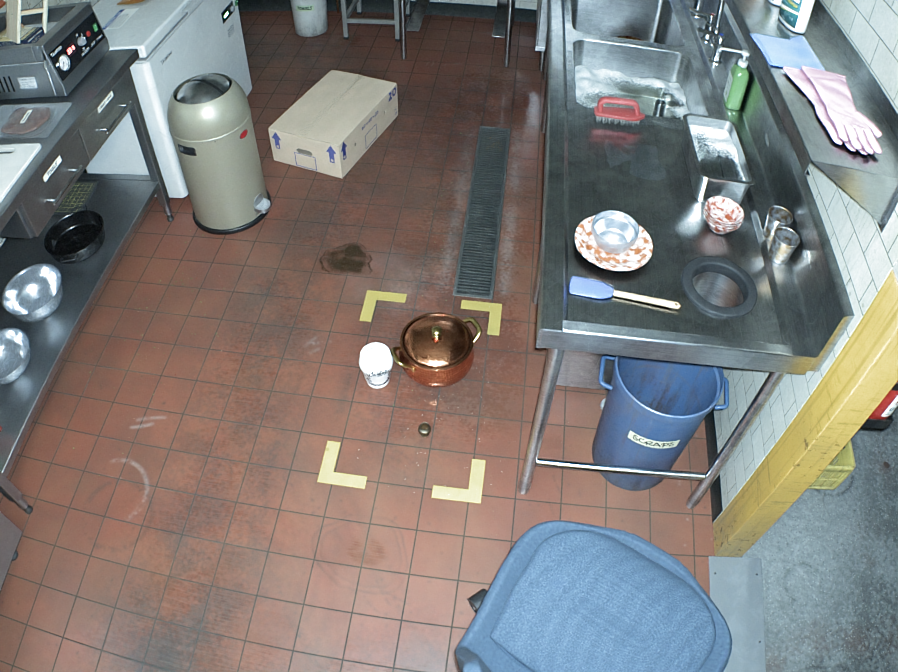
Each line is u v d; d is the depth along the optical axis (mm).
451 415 2408
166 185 3046
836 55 1380
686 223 1775
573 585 1398
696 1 2543
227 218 2947
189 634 1893
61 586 1961
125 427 2361
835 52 1391
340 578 2029
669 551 2069
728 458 1888
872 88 1257
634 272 1657
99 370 2523
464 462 2290
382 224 3032
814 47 1395
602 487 2223
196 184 2808
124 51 2411
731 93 2077
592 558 1437
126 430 2353
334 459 2295
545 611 1367
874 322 1248
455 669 1848
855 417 1386
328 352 2583
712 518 2129
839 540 2049
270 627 1921
